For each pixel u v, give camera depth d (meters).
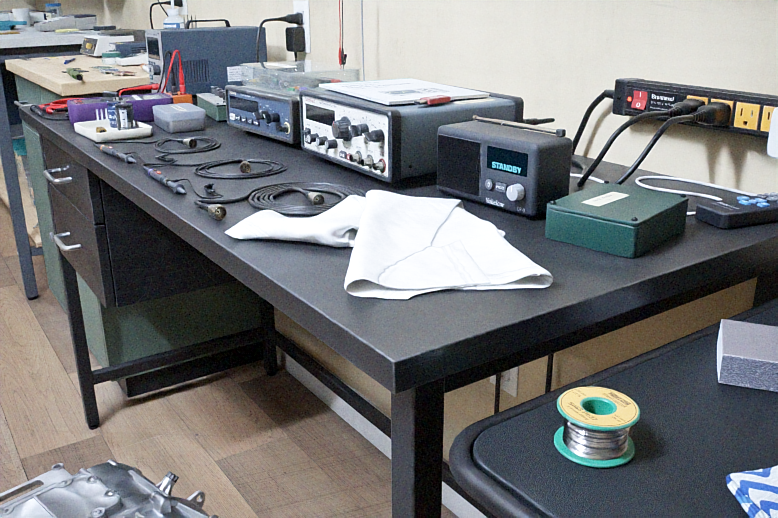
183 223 0.793
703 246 0.696
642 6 0.963
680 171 0.965
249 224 0.722
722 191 0.885
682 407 0.541
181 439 1.818
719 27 0.881
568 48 1.080
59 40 2.433
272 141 1.193
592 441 0.474
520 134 0.795
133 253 1.367
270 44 1.865
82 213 1.393
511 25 1.165
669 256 0.671
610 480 0.462
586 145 1.088
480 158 0.807
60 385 2.070
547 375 1.211
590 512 0.433
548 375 1.210
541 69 1.132
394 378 0.490
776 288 0.807
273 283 0.623
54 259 2.345
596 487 0.455
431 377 0.508
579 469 0.473
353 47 1.553
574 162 1.018
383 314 0.555
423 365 0.501
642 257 0.669
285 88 1.163
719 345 0.607
